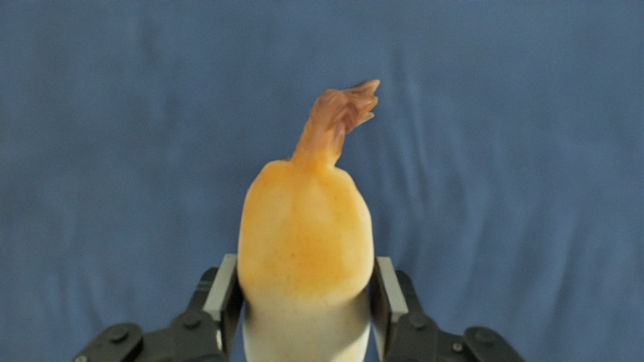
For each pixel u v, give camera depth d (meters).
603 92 0.258
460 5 0.263
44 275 0.267
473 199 0.258
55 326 0.266
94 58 0.271
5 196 0.270
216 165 0.265
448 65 0.262
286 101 0.265
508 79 0.260
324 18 0.266
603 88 0.258
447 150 0.260
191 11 0.269
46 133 0.270
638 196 0.255
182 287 0.263
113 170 0.268
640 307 0.253
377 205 0.261
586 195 0.256
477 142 0.259
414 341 0.114
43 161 0.270
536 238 0.256
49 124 0.270
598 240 0.255
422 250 0.259
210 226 0.264
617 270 0.254
